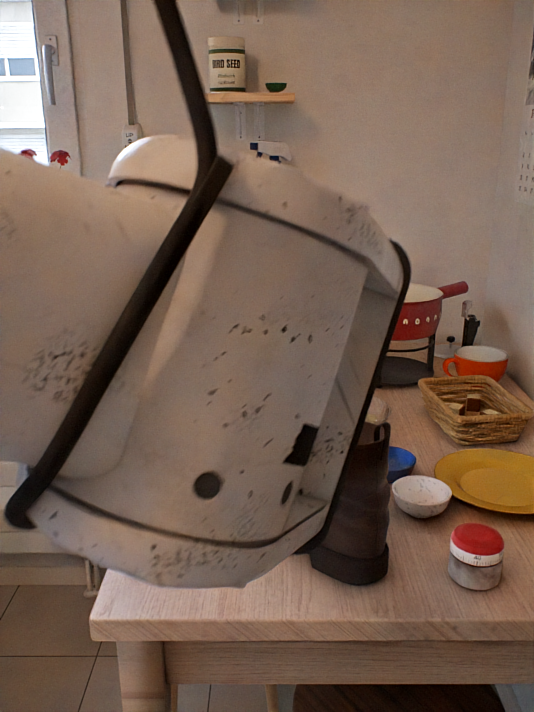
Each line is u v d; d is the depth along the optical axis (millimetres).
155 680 822
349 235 192
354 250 195
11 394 173
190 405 185
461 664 832
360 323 288
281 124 1607
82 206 175
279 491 205
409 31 1542
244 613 775
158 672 818
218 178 173
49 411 178
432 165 1635
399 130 1610
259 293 185
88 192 179
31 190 171
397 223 1679
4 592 1978
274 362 190
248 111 1598
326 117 1601
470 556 798
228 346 185
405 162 1633
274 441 196
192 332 184
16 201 169
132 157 196
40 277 171
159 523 187
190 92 173
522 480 1054
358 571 811
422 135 1613
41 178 175
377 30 1542
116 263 178
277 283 187
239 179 180
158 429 185
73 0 1634
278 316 188
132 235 179
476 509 984
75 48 1667
